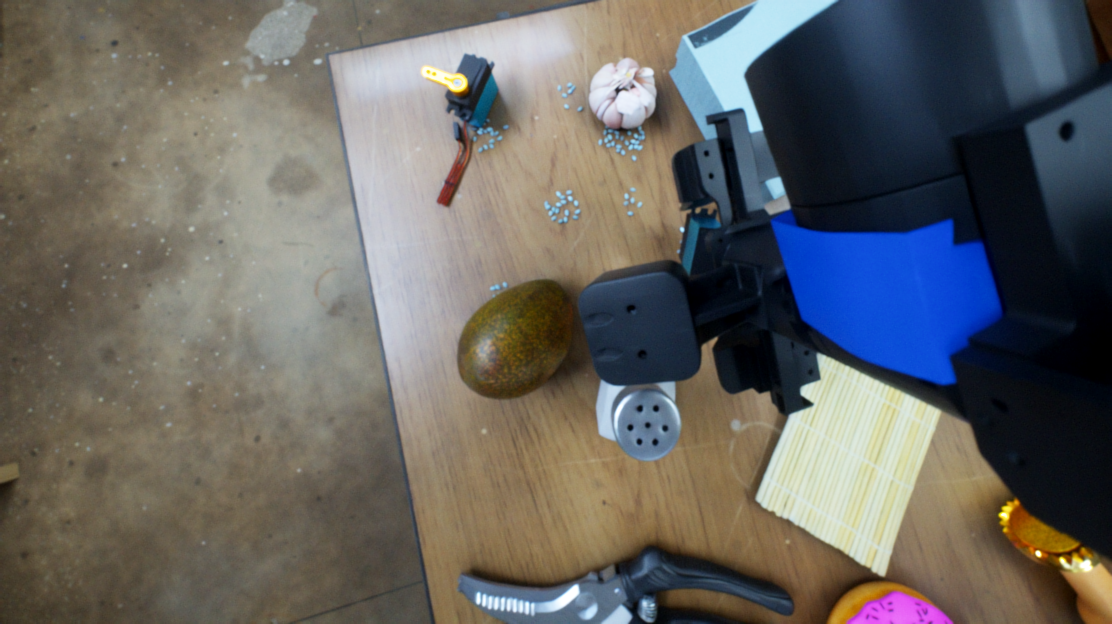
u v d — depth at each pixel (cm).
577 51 33.4
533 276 30.6
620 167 32.2
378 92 32.0
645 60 33.6
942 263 7.6
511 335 22.7
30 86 104.1
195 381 96.3
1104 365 6.2
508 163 31.7
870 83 7.3
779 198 32.5
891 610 25.7
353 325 100.0
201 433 94.8
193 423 95.0
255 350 98.0
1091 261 6.0
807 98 8.3
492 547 27.8
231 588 90.7
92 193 101.2
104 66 105.9
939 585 29.0
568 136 32.3
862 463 29.2
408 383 29.0
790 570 28.6
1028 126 5.6
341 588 91.8
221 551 91.6
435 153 31.5
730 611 28.0
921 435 29.5
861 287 9.1
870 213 8.2
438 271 30.3
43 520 90.6
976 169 6.5
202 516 92.4
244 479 93.9
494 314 23.4
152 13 108.6
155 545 91.1
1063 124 5.8
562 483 28.6
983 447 7.0
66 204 100.4
